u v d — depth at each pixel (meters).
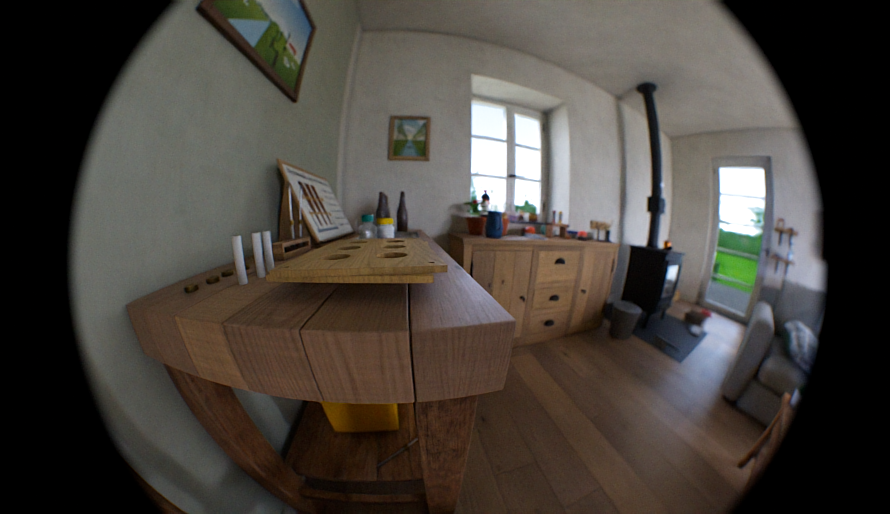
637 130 1.687
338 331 0.147
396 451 0.479
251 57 0.238
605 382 0.936
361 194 1.371
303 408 0.607
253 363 0.136
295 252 0.442
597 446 0.560
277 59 0.342
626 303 1.398
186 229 0.217
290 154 0.610
